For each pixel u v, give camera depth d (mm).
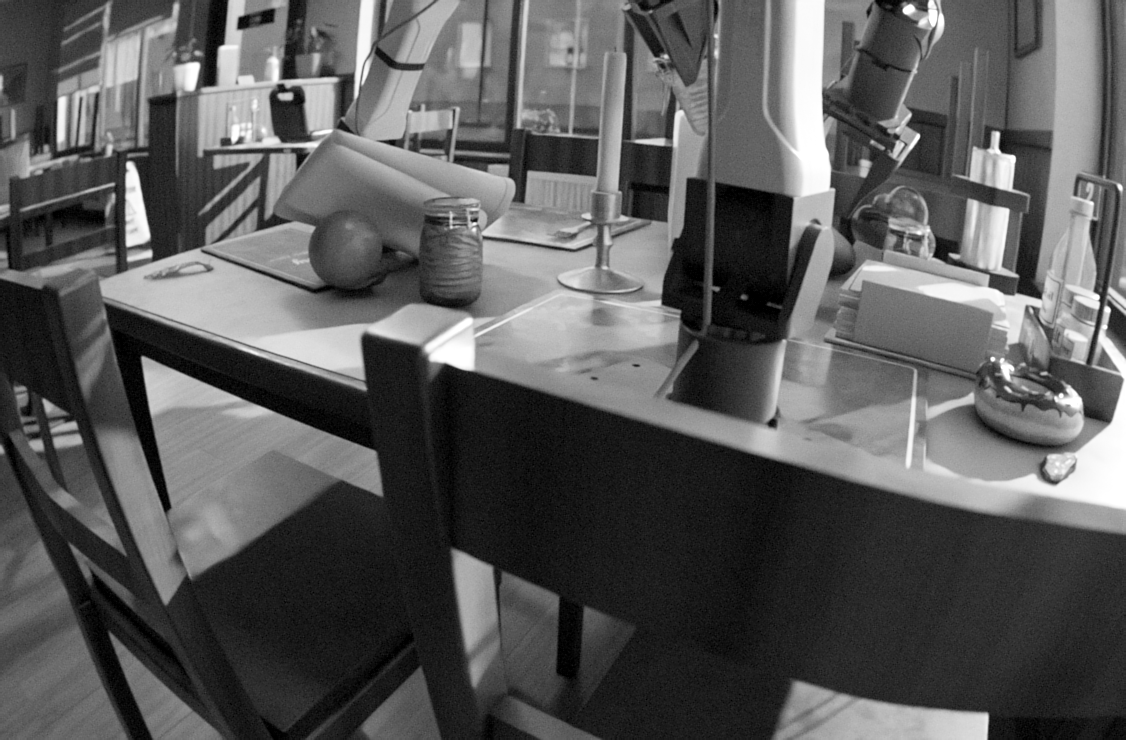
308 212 669
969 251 738
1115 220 441
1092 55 1448
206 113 2813
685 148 755
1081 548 153
